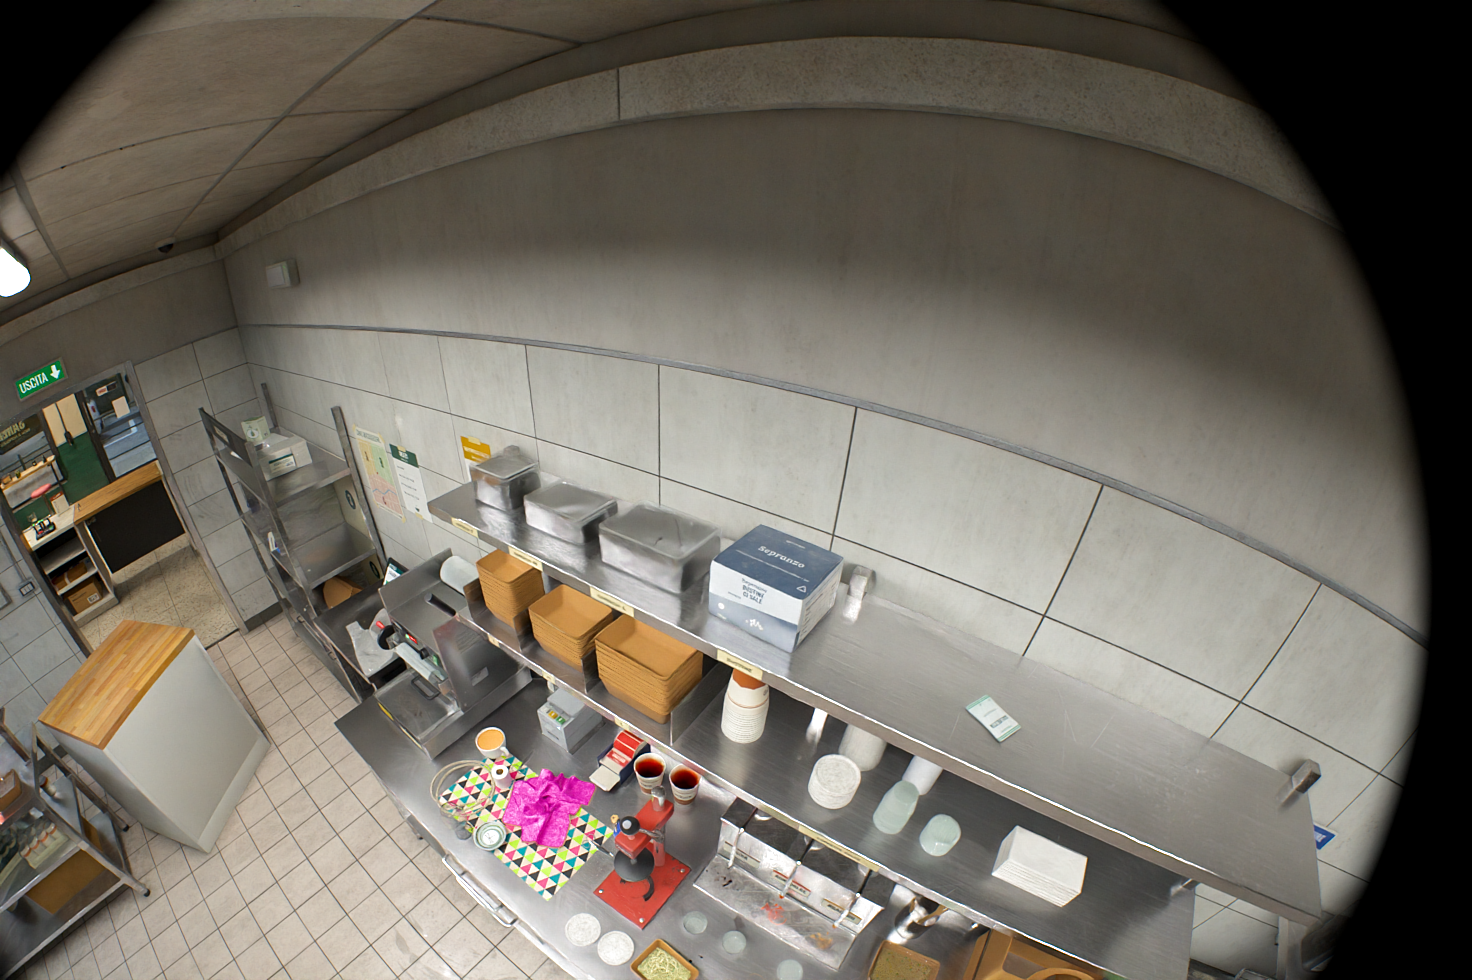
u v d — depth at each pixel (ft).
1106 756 2.037
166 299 7.229
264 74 1.716
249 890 6.392
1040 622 2.570
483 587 4.435
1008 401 2.184
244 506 10.310
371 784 8.262
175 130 1.942
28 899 4.481
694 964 3.796
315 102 2.461
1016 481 2.328
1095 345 1.801
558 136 2.766
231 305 8.391
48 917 4.417
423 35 1.845
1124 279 1.579
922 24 1.446
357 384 6.144
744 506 3.484
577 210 3.054
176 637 6.725
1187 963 1.884
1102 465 2.020
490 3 1.612
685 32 2.020
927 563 2.863
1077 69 1.129
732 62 1.898
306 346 6.708
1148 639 2.176
